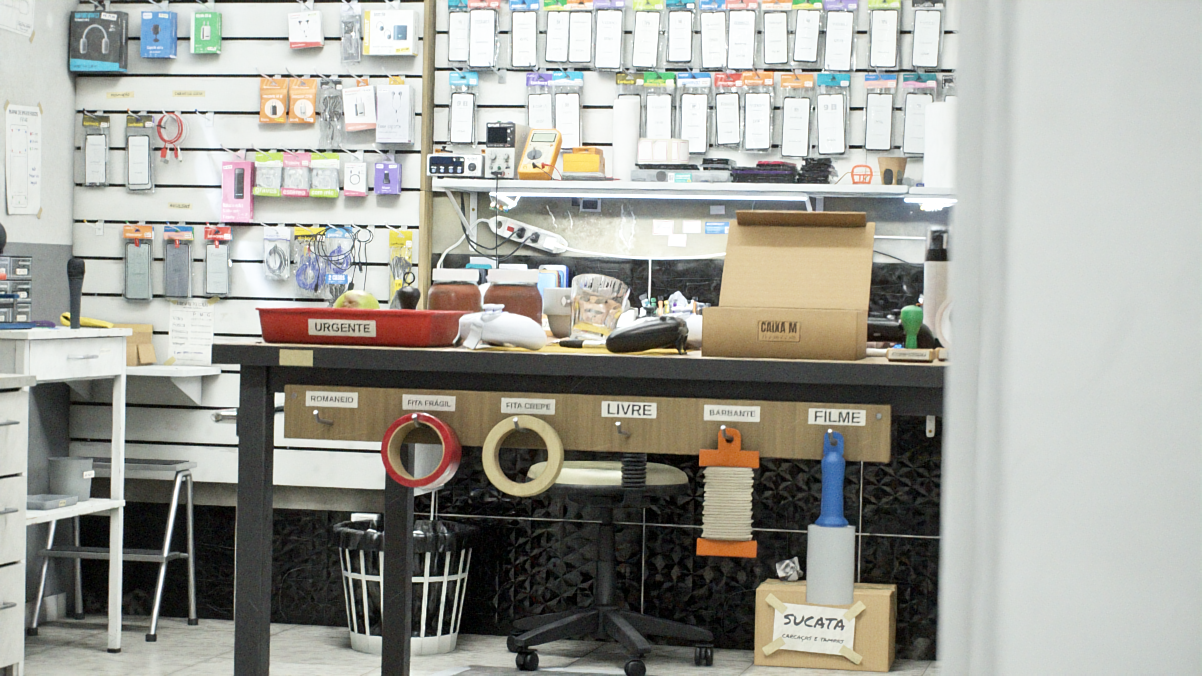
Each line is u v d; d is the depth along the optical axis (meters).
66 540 7.067
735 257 3.490
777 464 6.671
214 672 6.118
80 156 7.040
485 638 6.811
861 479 6.622
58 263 6.967
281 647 6.558
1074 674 0.583
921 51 6.544
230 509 7.032
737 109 6.653
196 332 6.967
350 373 3.381
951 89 6.538
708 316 3.295
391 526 4.055
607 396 3.283
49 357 5.956
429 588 6.479
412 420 3.294
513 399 3.312
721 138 6.664
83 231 7.042
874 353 3.441
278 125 6.903
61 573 7.041
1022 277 0.586
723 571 6.710
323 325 3.420
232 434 6.949
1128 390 0.578
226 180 6.896
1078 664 0.582
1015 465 0.588
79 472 6.310
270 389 3.408
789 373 3.207
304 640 6.694
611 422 3.282
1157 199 0.576
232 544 7.032
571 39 6.752
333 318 3.415
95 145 7.006
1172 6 0.574
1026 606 0.587
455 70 6.866
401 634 4.054
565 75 6.747
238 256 6.936
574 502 6.801
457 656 6.472
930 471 6.578
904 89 6.566
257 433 3.405
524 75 6.803
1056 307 0.583
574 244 6.798
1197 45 0.573
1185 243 0.575
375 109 6.793
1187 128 0.574
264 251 6.918
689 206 6.723
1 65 6.595
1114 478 0.579
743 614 6.699
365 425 3.360
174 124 6.971
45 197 6.875
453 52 6.839
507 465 6.844
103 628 6.831
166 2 6.980
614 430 3.281
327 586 6.969
